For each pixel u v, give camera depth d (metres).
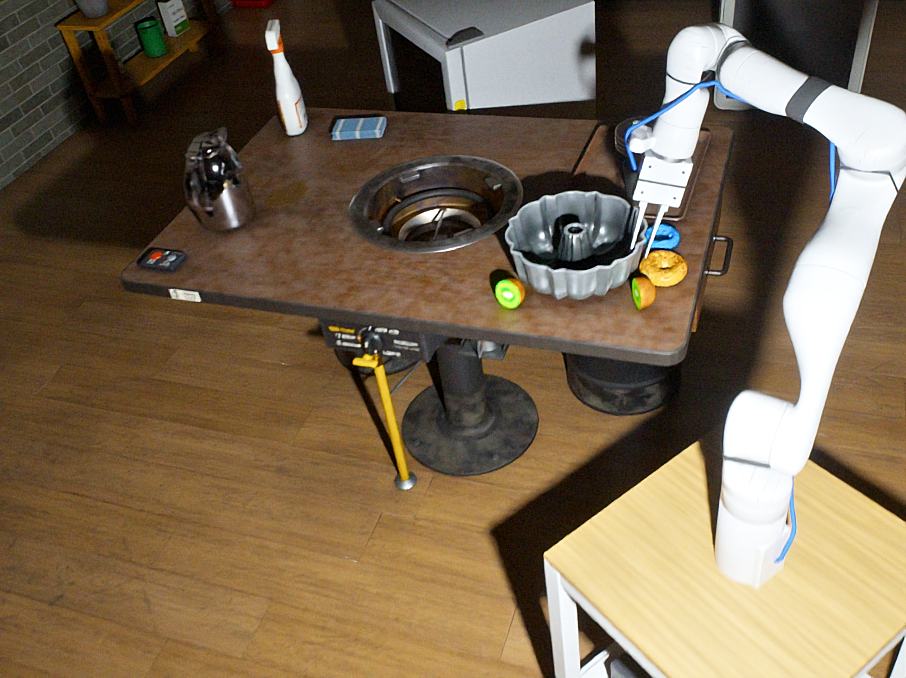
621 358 1.551
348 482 2.335
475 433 2.369
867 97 1.202
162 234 2.020
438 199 2.157
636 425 2.354
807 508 1.424
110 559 2.247
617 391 2.332
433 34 2.345
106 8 3.951
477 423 2.365
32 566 2.265
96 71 4.299
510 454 2.321
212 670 1.974
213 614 2.084
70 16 4.109
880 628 1.260
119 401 2.703
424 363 2.649
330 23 4.847
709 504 1.453
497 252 1.796
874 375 2.380
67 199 3.719
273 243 1.931
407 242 1.860
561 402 2.453
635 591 1.351
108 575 2.210
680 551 1.394
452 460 2.328
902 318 2.529
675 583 1.353
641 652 1.288
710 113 3.553
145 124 4.177
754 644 1.265
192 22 4.672
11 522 2.388
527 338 1.597
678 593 1.339
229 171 1.904
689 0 4.425
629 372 2.281
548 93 2.462
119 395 2.724
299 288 1.792
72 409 2.703
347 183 2.085
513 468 2.297
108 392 2.742
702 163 1.945
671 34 4.157
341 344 1.797
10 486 2.490
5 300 3.202
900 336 2.477
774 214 2.984
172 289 1.856
